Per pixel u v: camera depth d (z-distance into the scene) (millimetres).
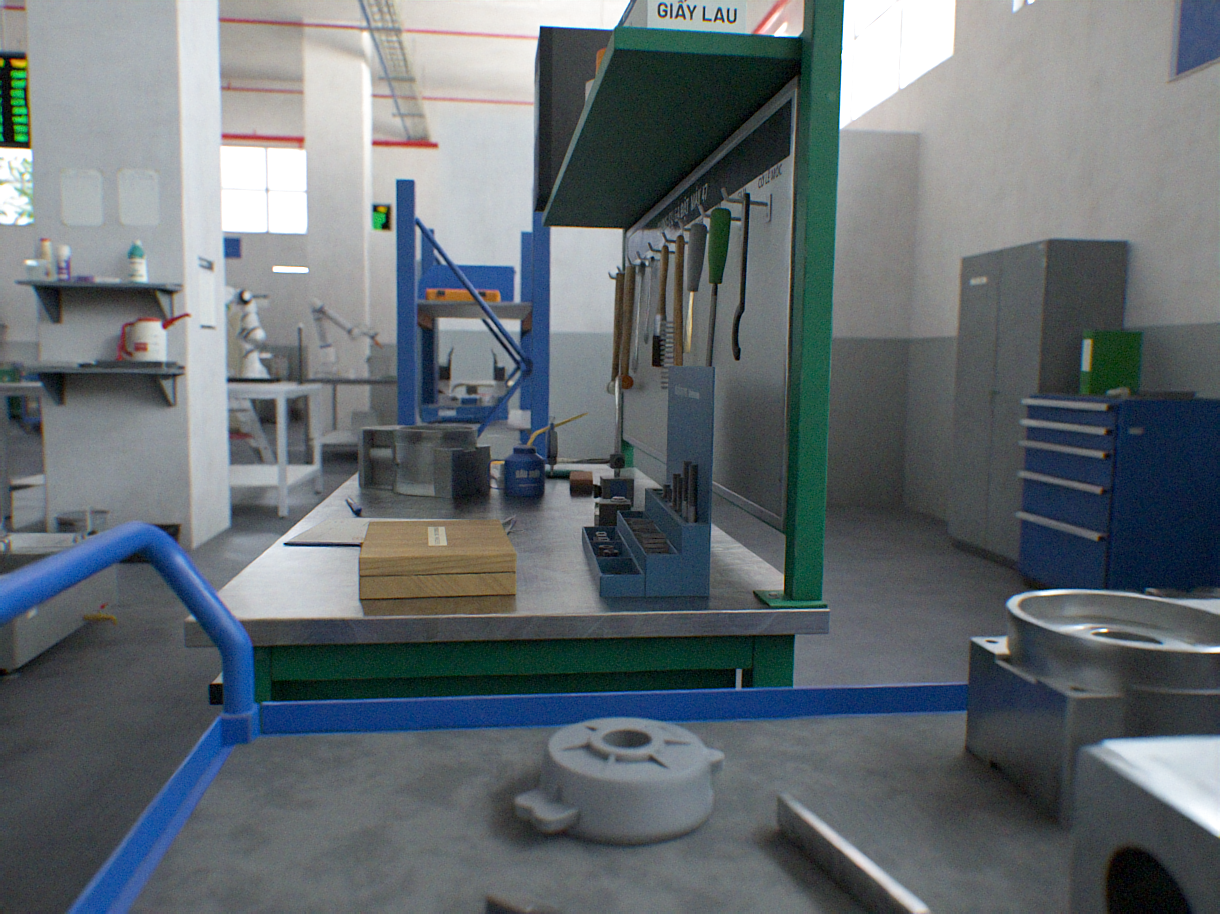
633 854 622
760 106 1252
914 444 7455
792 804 642
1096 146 5235
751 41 1049
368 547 1122
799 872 603
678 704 860
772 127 1178
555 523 1597
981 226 6453
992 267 5417
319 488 7818
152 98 5217
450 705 834
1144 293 4849
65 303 5265
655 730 720
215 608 783
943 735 831
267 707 815
